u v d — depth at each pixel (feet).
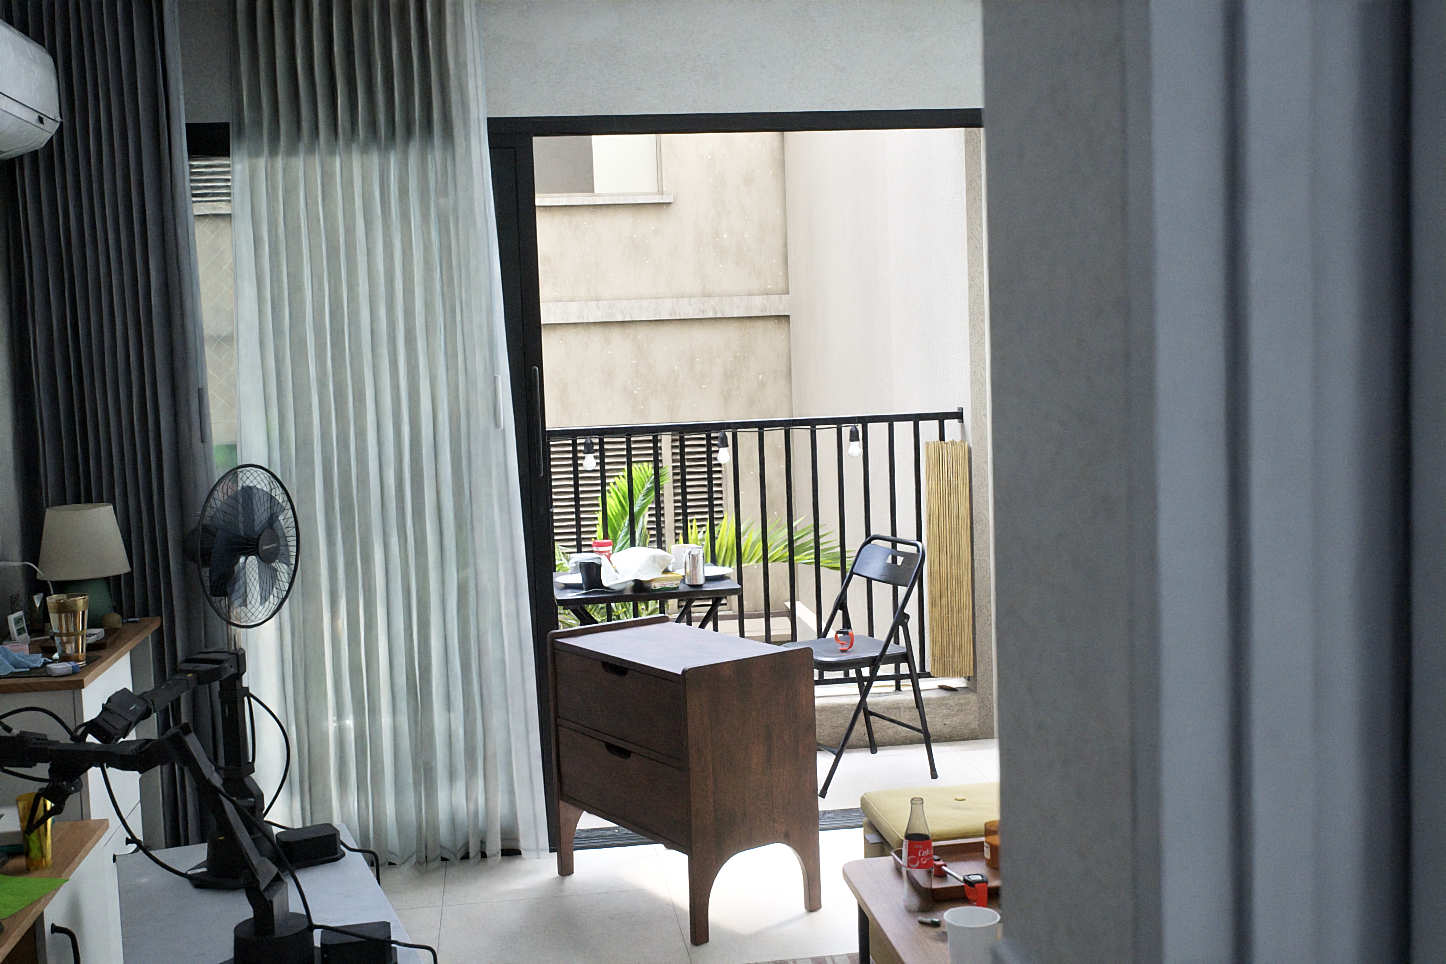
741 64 15.250
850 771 18.107
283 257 14.693
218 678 9.975
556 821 14.882
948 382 19.827
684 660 13.520
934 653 19.111
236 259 14.564
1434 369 2.182
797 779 13.585
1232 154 2.207
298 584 14.809
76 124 13.686
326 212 14.325
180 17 14.535
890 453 19.260
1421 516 2.234
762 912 13.792
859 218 25.459
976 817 11.646
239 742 10.310
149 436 13.989
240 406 14.651
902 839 11.354
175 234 13.928
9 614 13.554
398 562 15.076
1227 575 2.256
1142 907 2.357
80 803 11.477
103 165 13.743
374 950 8.674
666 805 13.316
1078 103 2.455
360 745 14.778
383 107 14.341
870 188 24.625
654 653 13.869
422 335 14.907
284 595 14.803
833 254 27.535
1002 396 2.897
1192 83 2.191
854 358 26.305
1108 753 2.463
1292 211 2.184
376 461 14.886
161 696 9.592
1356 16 2.215
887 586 24.786
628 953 12.983
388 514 14.884
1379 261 2.248
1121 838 2.426
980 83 15.576
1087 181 2.434
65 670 11.496
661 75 15.157
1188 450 2.233
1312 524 2.267
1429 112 2.166
